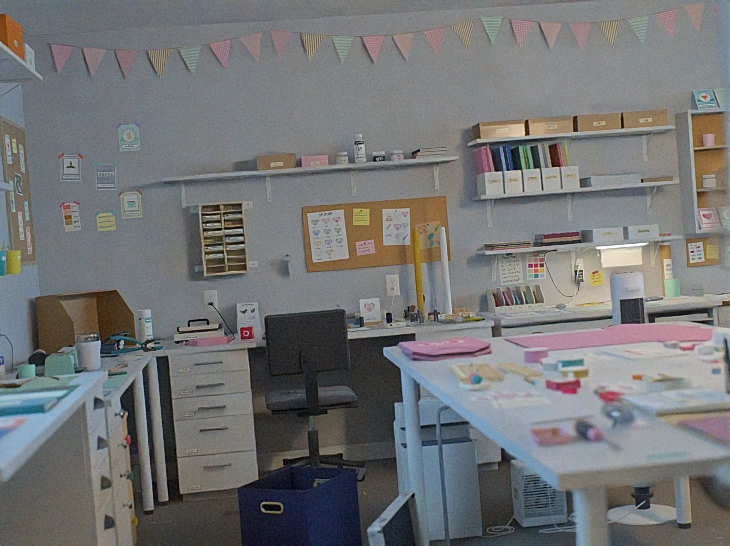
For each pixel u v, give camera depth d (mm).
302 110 6109
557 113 6256
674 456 1995
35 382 3500
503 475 5532
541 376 3143
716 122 6347
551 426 2381
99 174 6003
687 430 2206
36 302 5680
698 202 6348
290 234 6119
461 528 4457
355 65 6133
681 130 6252
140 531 4997
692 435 2167
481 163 6034
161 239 6047
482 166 6024
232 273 5981
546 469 2000
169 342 5862
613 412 2305
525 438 2271
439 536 4442
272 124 6094
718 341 3569
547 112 6250
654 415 2391
